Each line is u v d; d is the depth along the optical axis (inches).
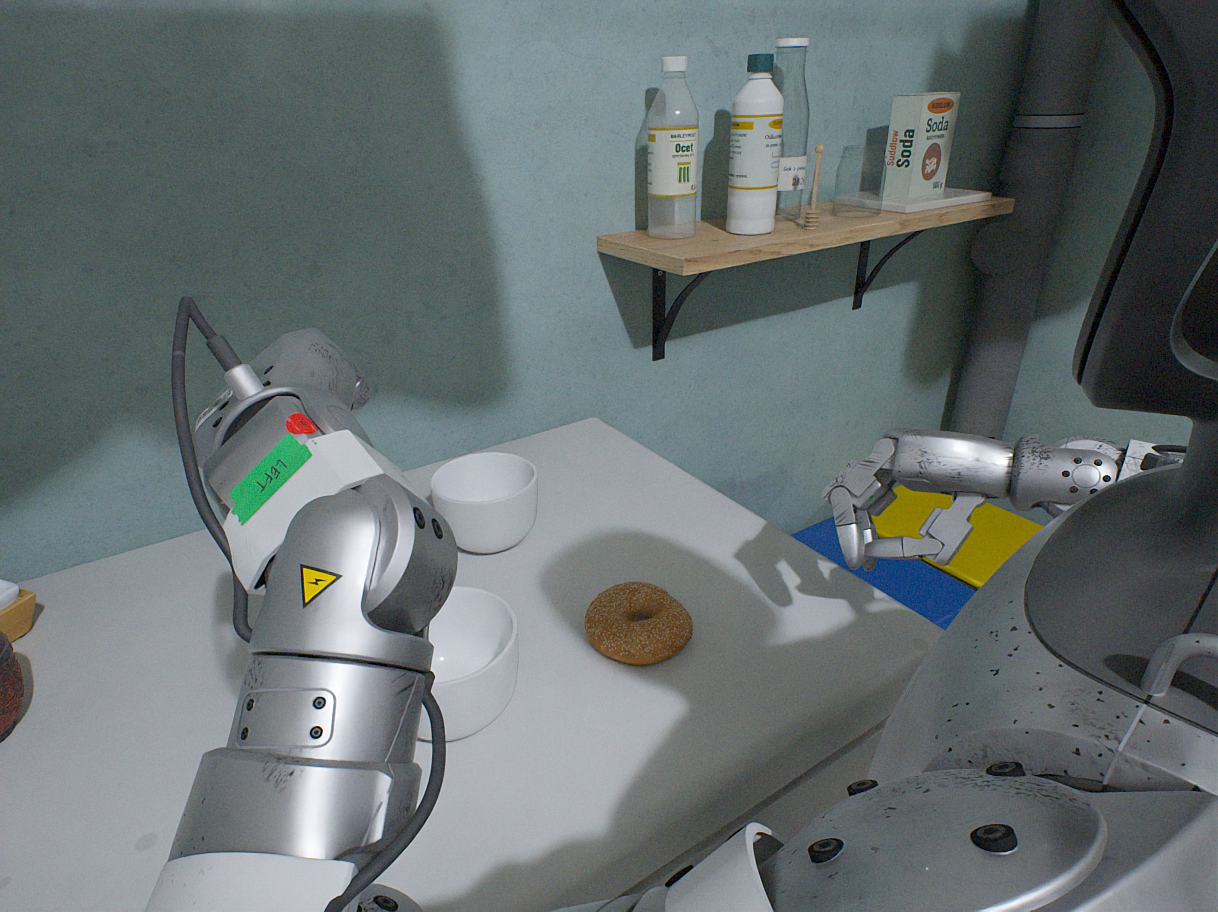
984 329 59.39
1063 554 8.69
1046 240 55.29
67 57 26.01
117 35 26.52
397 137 32.96
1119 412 57.34
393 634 9.11
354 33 30.52
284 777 8.01
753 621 24.23
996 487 19.26
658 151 36.86
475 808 18.27
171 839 17.77
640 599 24.12
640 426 47.60
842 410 58.83
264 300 32.52
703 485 32.51
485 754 19.74
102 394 30.51
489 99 34.53
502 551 28.37
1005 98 55.14
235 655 23.57
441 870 16.84
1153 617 7.22
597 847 17.29
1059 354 59.99
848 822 6.33
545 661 22.86
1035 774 6.85
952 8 48.63
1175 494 7.94
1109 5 6.05
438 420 39.46
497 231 37.23
